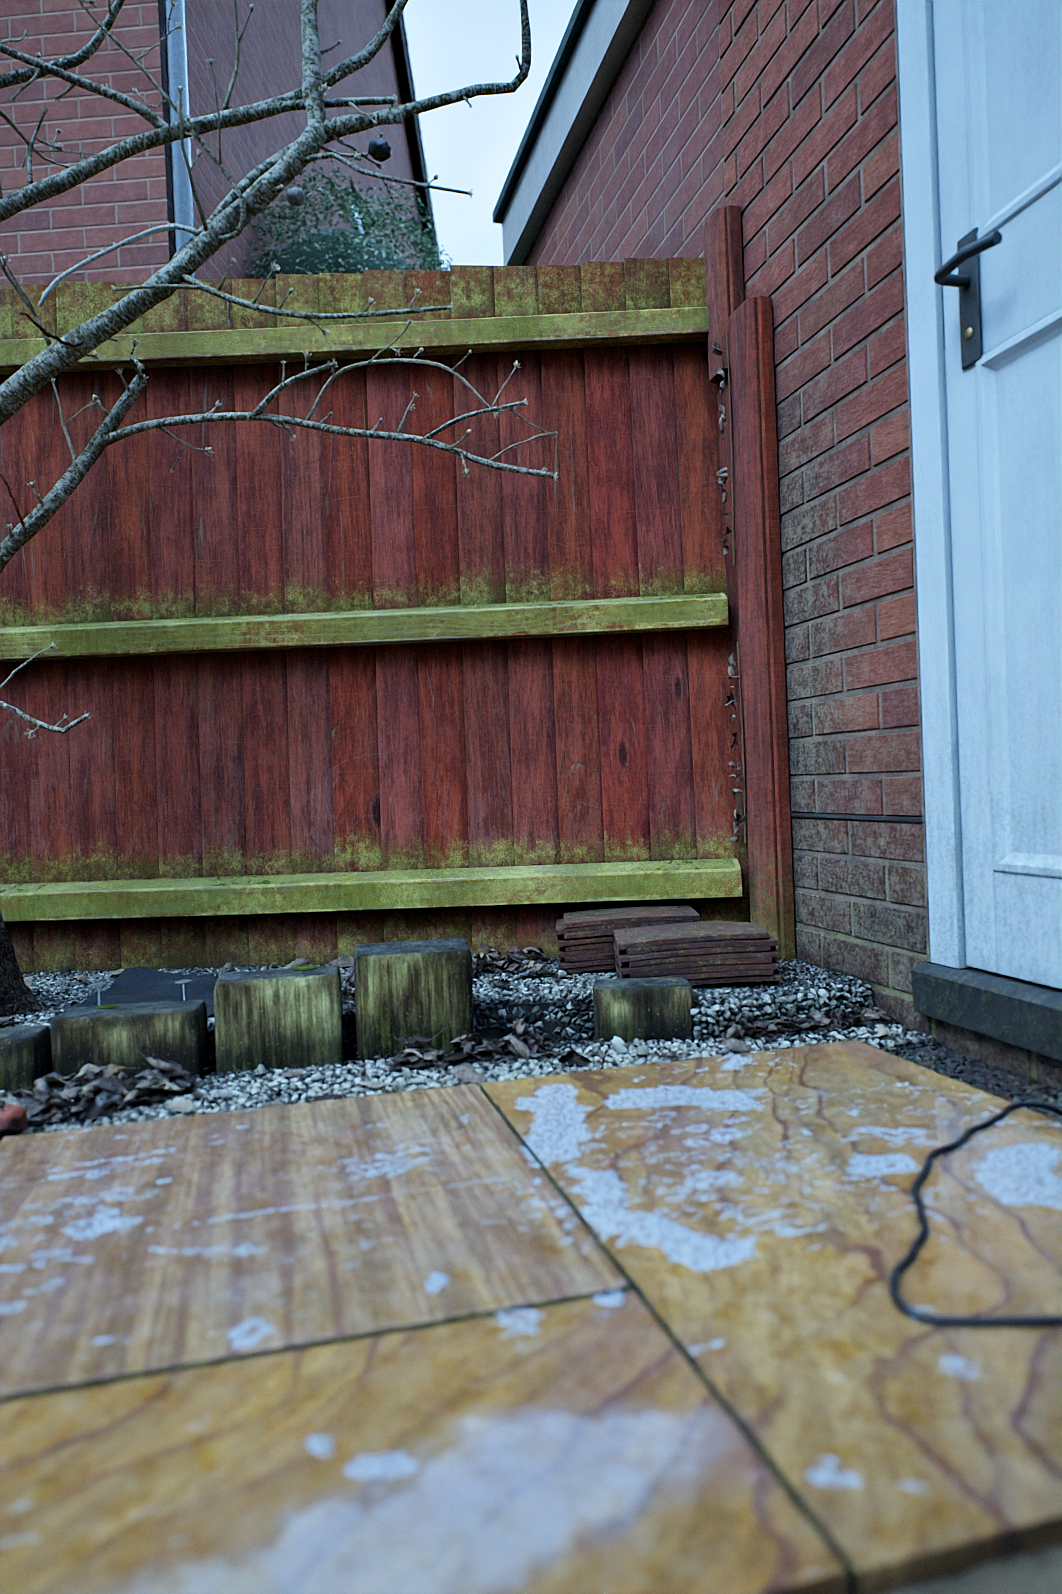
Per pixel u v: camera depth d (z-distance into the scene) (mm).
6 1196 1030
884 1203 937
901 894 1652
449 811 2149
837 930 1843
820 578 1854
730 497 2122
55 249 3468
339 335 2154
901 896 1652
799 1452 595
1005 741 1430
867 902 1753
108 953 2189
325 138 1681
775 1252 848
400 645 2172
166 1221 953
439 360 2203
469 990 1606
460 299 2204
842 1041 1589
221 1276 838
